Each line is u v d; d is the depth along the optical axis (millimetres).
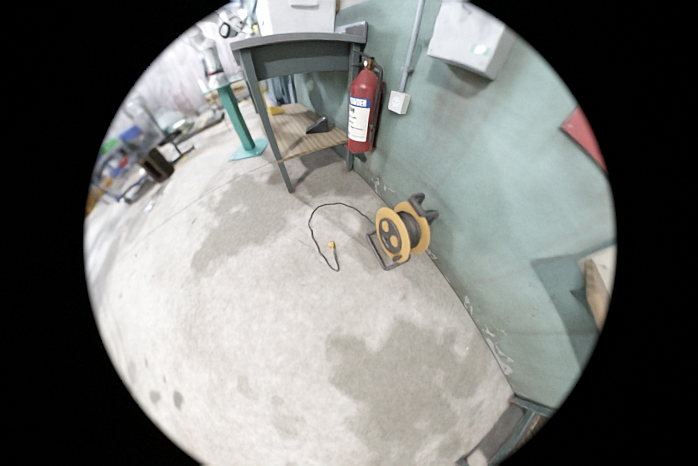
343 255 799
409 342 604
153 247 717
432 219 530
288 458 292
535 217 260
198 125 1861
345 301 689
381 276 755
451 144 410
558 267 220
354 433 389
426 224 547
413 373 533
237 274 708
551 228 222
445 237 651
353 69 478
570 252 181
